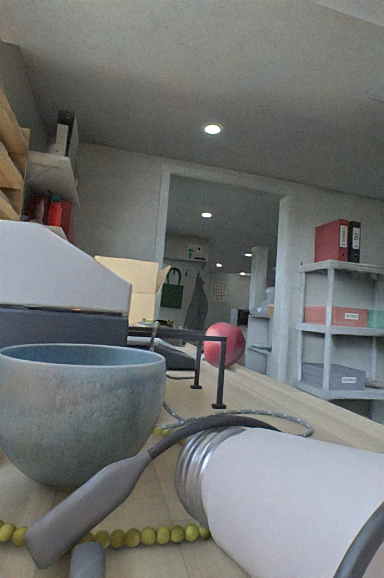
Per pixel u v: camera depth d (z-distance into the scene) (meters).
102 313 0.303
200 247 4.984
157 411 0.175
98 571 0.105
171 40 1.238
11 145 1.336
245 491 0.109
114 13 1.143
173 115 1.950
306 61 1.287
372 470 0.094
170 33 1.207
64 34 1.249
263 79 1.404
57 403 0.143
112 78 1.669
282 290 2.669
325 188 2.833
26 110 1.724
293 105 1.559
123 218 2.388
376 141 2.048
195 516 0.131
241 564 0.109
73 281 0.268
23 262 0.259
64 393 0.143
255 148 2.259
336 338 2.768
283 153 2.295
